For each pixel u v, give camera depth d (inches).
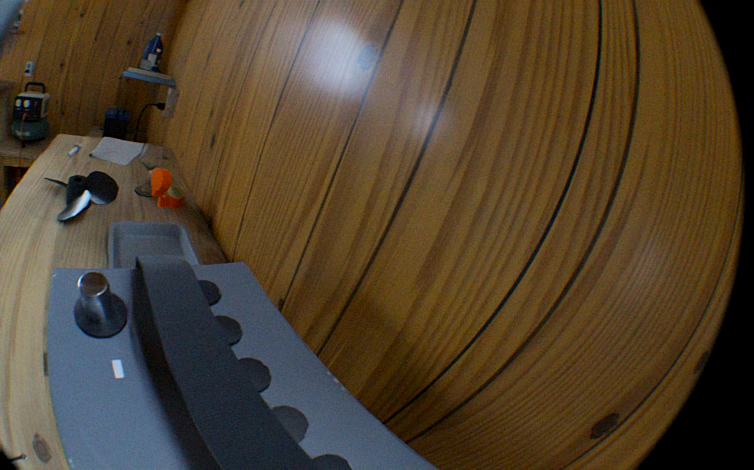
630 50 2.49
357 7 9.39
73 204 11.12
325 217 9.90
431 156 7.06
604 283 3.27
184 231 15.13
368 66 8.86
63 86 45.26
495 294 5.38
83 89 50.87
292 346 4.66
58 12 32.35
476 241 5.96
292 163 11.59
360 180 8.85
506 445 3.67
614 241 3.24
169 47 63.19
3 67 24.32
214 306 4.85
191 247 13.98
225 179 16.86
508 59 5.35
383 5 8.42
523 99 5.14
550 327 4.11
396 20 8.01
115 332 2.94
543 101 4.74
